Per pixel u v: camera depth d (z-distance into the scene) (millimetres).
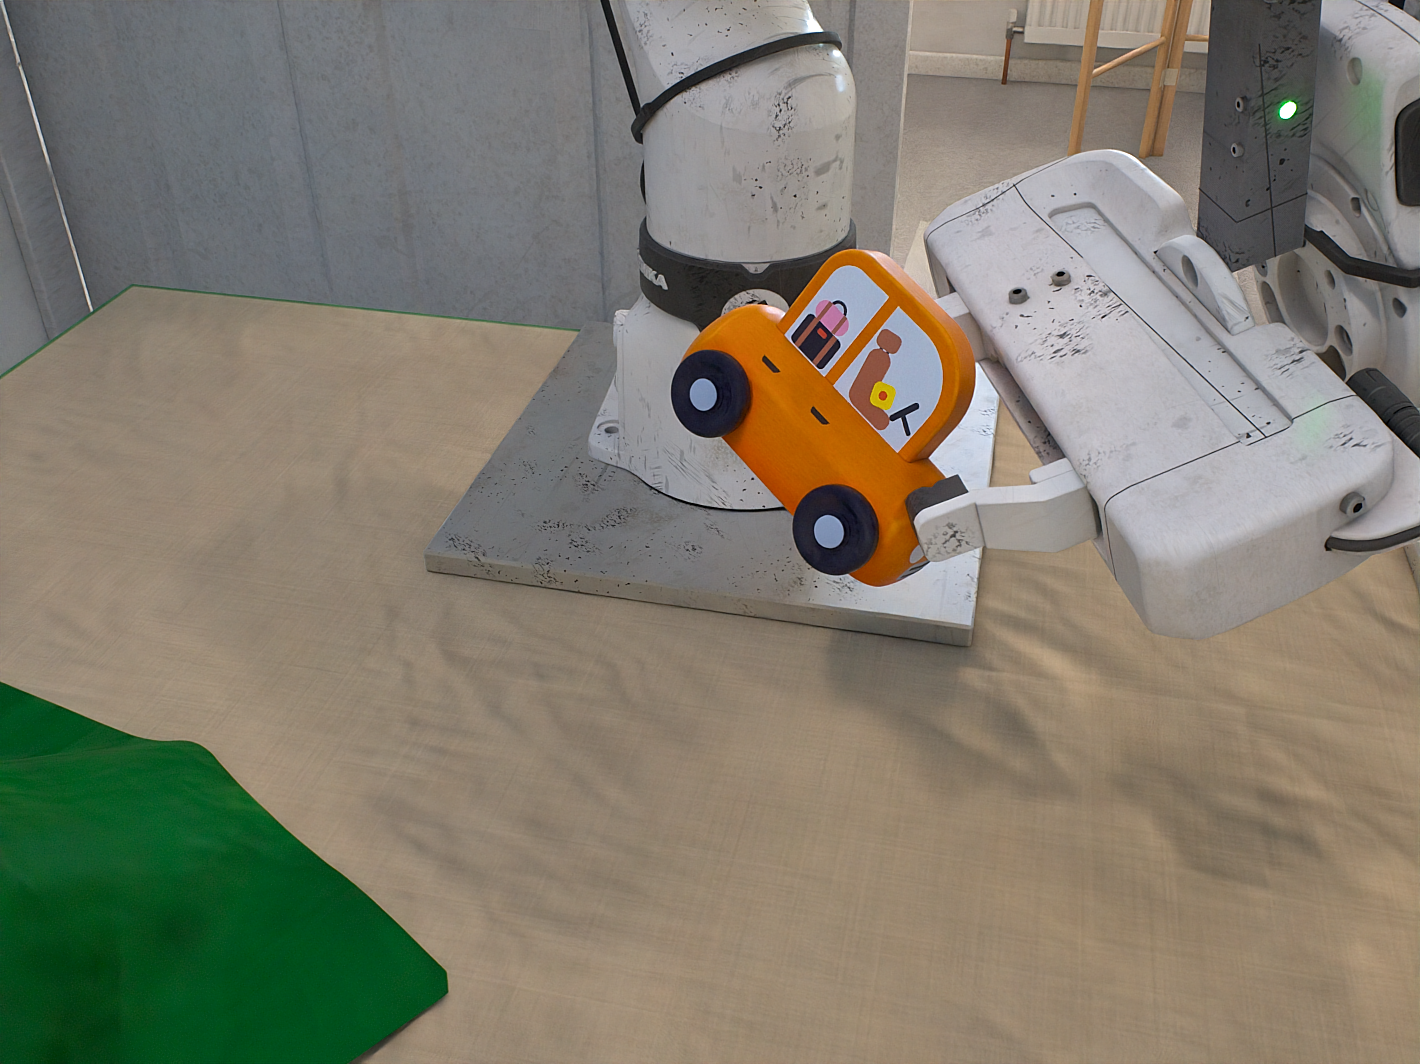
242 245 1273
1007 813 571
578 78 1071
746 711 625
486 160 1134
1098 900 532
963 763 596
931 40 3957
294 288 1281
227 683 643
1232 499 337
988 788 583
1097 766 594
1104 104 3747
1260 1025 484
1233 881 540
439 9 1076
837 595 676
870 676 645
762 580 686
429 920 525
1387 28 344
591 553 707
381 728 616
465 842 559
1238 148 362
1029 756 600
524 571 701
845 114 659
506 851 554
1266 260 425
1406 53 336
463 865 548
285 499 778
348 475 800
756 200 656
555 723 619
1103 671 648
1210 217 392
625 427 764
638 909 529
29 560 728
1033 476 377
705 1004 493
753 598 676
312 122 1168
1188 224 424
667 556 704
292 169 1211
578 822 568
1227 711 624
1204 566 332
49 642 670
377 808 575
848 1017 488
